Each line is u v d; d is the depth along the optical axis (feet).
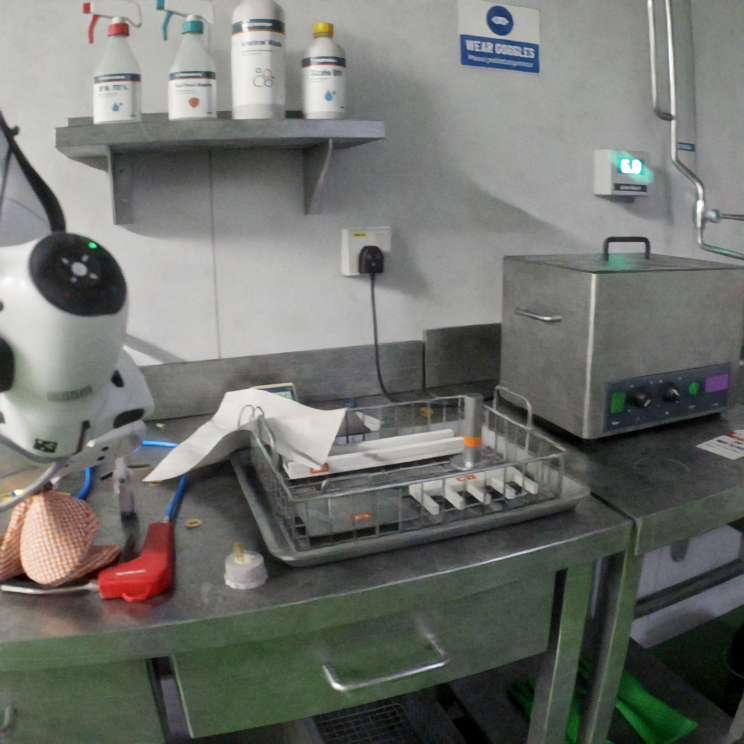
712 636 5.757
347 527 2.426
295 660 2.161
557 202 4.506
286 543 2.378
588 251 4.684
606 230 4.706
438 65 3.992
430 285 4.291
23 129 3.214
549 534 2.411
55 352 1.305
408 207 4.125
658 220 4.871
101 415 1.641
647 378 3.292
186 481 2.888
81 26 3.195
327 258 4.010
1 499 2.649
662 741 3.654
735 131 5.015
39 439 1.535
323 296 4.051
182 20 3.394
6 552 1.942
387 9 3.797
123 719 1.975
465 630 2.399
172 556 2.226
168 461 3.112
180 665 2.010
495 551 2.306
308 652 2.172
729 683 4.432
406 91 3.957
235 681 2.096
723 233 5.167
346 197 3.971
